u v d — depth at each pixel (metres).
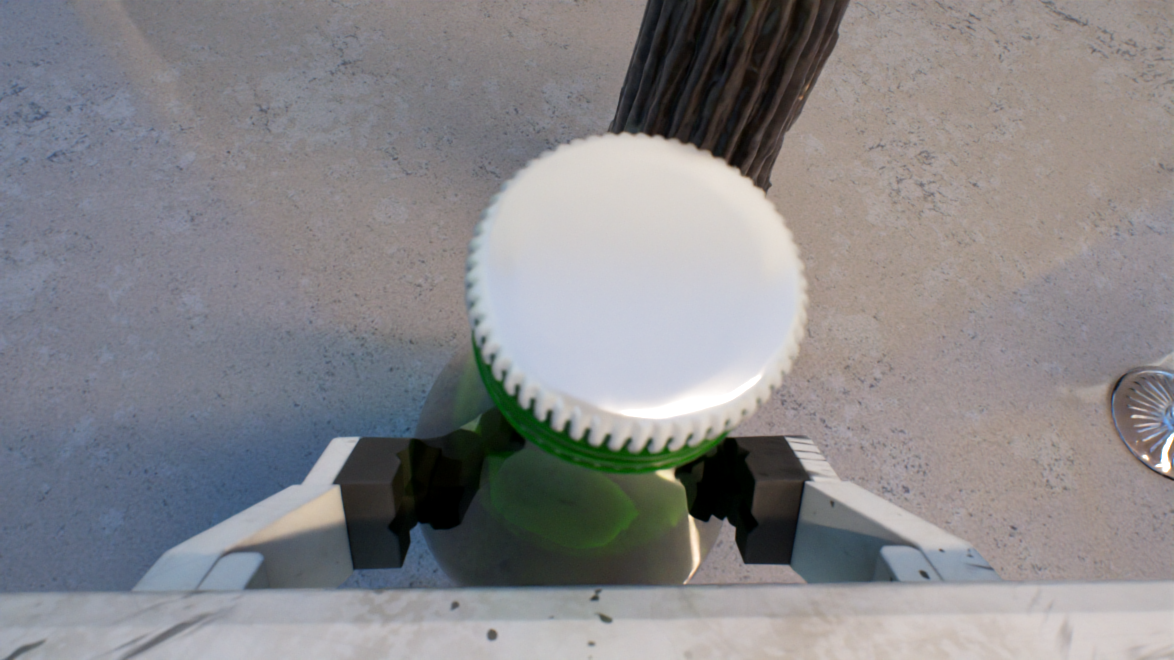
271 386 0.266
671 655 0.058
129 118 0.311
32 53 0.321
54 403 0.256
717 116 0.171
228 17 0.342
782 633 0.061
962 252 0.325
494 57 0.348
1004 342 0.307
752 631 0.061
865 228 0.326
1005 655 0.059
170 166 0.303
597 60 0.354
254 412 0.261
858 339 0.300
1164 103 0.382
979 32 0.391
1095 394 0.300
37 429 0.251
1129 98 0.381
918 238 0.326
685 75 0.168
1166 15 0.414
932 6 0.397
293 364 0.271
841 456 0.277
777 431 0.279
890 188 0.337
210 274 0.283
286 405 0.264
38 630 0.060
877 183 0.338
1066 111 0.372
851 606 0.064
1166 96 0.384
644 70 0.177
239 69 0.329
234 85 0.325
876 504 0.094
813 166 0.338
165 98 0.318
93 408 0.256
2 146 0.299
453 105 0.333
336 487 0.097
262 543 0.087
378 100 0.329
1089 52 0.393
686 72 0.167
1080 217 0.341
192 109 0.317
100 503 0.243
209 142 0.310
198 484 0.249
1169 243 0.340
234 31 0.339
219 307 0.278
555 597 0.065
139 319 0.272
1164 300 0.325
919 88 0.368
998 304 0.315
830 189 0.333
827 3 0.146
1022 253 0.328
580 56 0.354
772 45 0.149
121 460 0.249
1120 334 0.314
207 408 0.260
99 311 0.272
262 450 0.256
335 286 0.287
